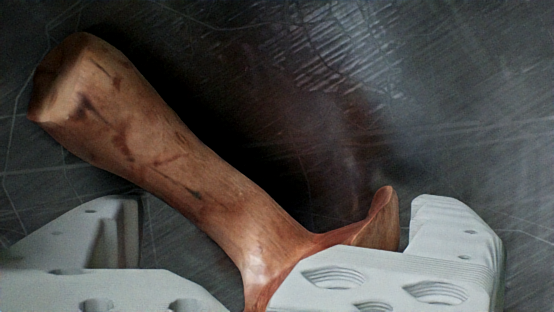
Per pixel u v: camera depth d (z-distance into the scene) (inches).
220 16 7.70
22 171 8.00
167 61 7.79
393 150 8.12
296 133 8.03
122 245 7.55
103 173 8.04
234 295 8.45
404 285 4.93
